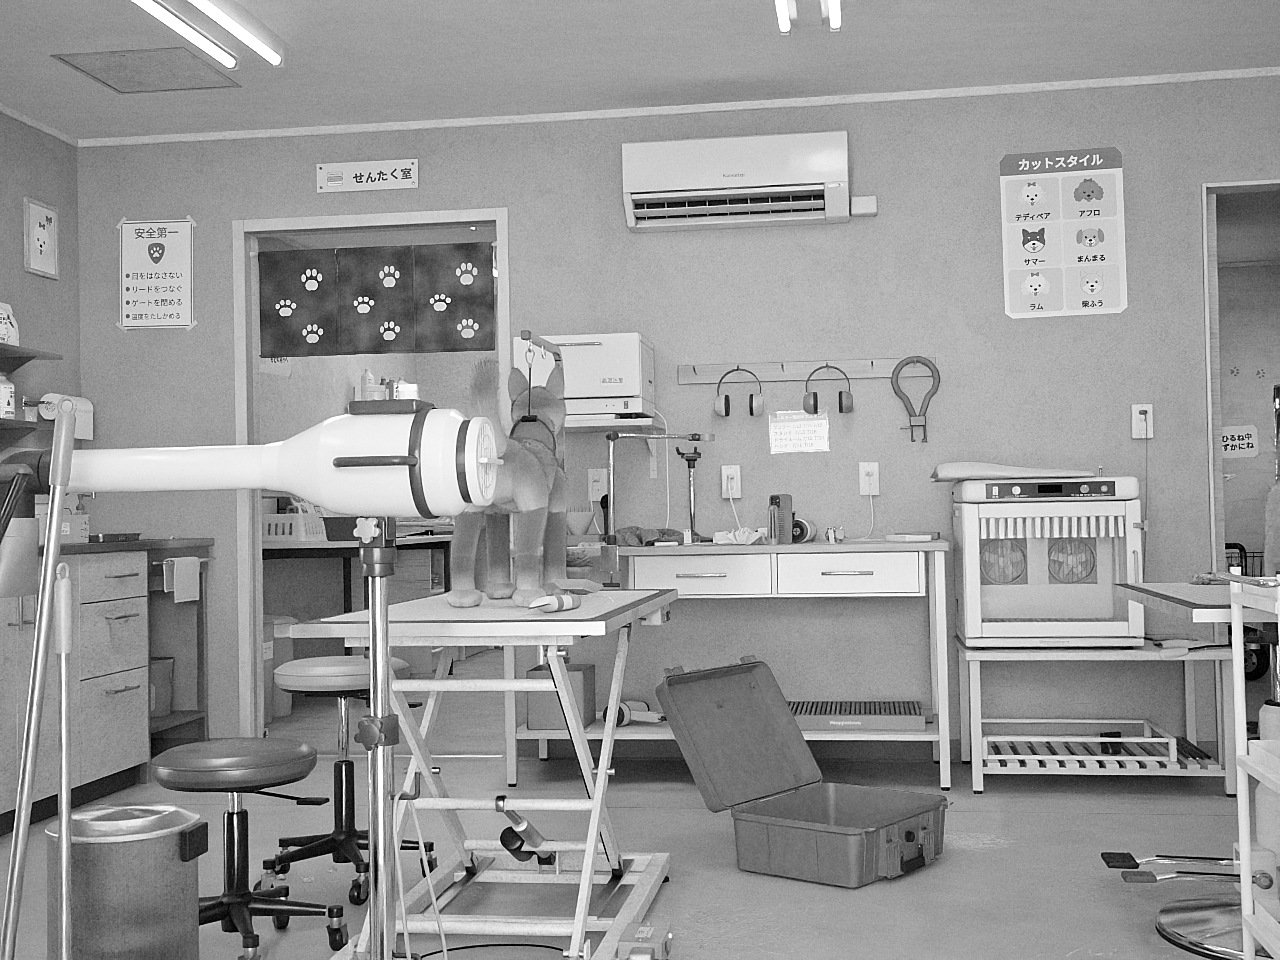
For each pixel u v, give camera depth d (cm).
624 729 512.0
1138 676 531.7
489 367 315.1
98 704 494.8
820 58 504.5
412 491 234.3
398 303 581.2
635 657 558.3
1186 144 532.9
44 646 233.1
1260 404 956.6
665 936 300.4
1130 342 534.3
